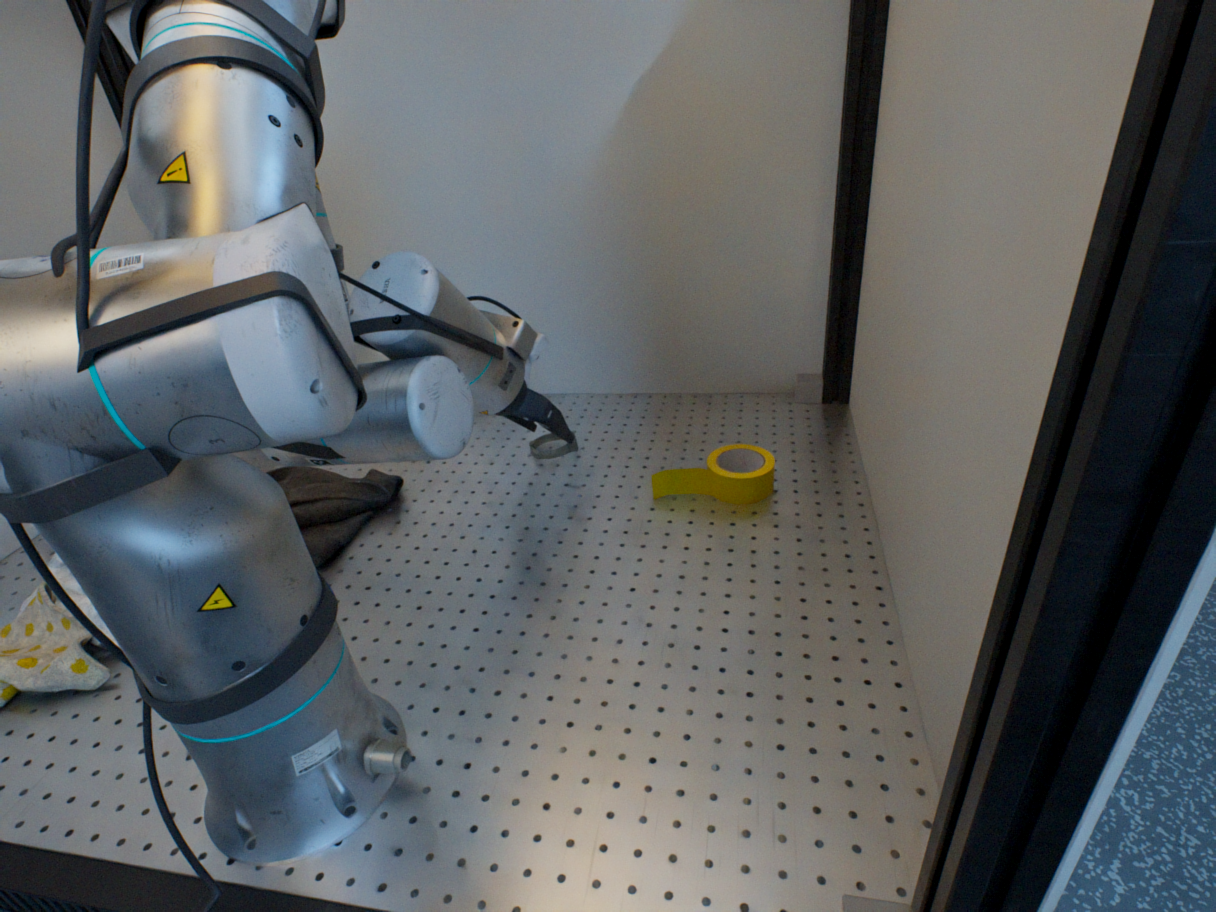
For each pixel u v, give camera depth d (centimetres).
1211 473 19.6
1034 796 29.4
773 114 88.7
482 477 95.2
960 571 45.7
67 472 34.7
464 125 97.0
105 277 32.8
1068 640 23.6
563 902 45.7
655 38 86.8
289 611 44.5
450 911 45.9
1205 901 113.2
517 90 93.2
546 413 83.1
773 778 52.0
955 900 33.0
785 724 56.0
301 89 44.0
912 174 63.4
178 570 38.5
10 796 57.1
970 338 44.8
